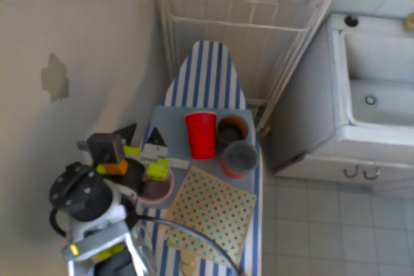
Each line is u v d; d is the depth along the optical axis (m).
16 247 0.336
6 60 0.291
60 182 0.312
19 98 0.316
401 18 0.933
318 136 0.931
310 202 1.545
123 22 0.652
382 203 1.561
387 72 1.083
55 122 0.397
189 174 0.686
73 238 0.314
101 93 0.558
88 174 0.314
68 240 0.311
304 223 1.504
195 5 0.963
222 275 0.615
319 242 1.474
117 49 0.628
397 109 1.109
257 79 1.427
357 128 0.777
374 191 1.470
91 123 0.523
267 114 1.368
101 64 0.544
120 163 0.383
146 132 0.724
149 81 0.996
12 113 0.307
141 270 0.310
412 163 1.045
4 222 0.311
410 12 0.904
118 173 0.398
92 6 0.481
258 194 0.681
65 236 0.332
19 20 0.305
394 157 0.985
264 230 1.482
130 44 0.724
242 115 0.752
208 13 0.996
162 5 0.842
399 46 0.936
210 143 0.653
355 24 0.899
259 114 1.720
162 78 1.266
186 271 0.615
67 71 0.417
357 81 1.147
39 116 0.357
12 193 0.319
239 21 1.022
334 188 1.579
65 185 0.299
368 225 1.516
